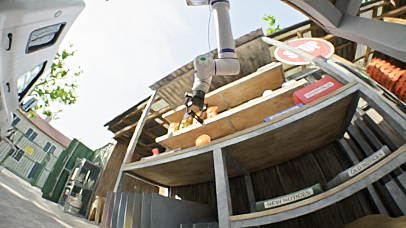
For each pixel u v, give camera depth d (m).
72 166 2.573
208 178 0.979
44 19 0.605
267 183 0.792
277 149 0.677
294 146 0.668
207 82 0.802
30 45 0.823
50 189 1.702
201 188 1.040
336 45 1.707
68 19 0.960
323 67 0.546
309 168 0.683
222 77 1.738
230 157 0.667
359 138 0.472
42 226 0.377
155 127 3.334
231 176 0.960
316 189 0.278
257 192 0.782
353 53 1.609
